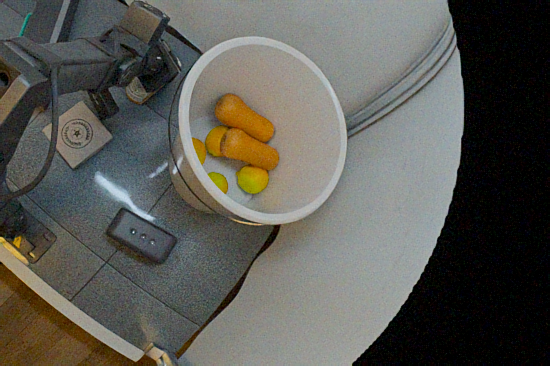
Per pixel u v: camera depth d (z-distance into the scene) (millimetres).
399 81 348
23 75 255
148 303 547
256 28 569
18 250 576
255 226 599
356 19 380
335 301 251
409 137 297
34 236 588
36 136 674
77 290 557
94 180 640
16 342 1073
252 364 287
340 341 176
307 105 486
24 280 565
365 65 416
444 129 188
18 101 250
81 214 615
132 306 545
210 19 645
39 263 577
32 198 626
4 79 302
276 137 596
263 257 550
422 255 123
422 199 195
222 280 559
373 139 425
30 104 270
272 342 305
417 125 286
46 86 300
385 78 387
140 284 562
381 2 313
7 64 268
